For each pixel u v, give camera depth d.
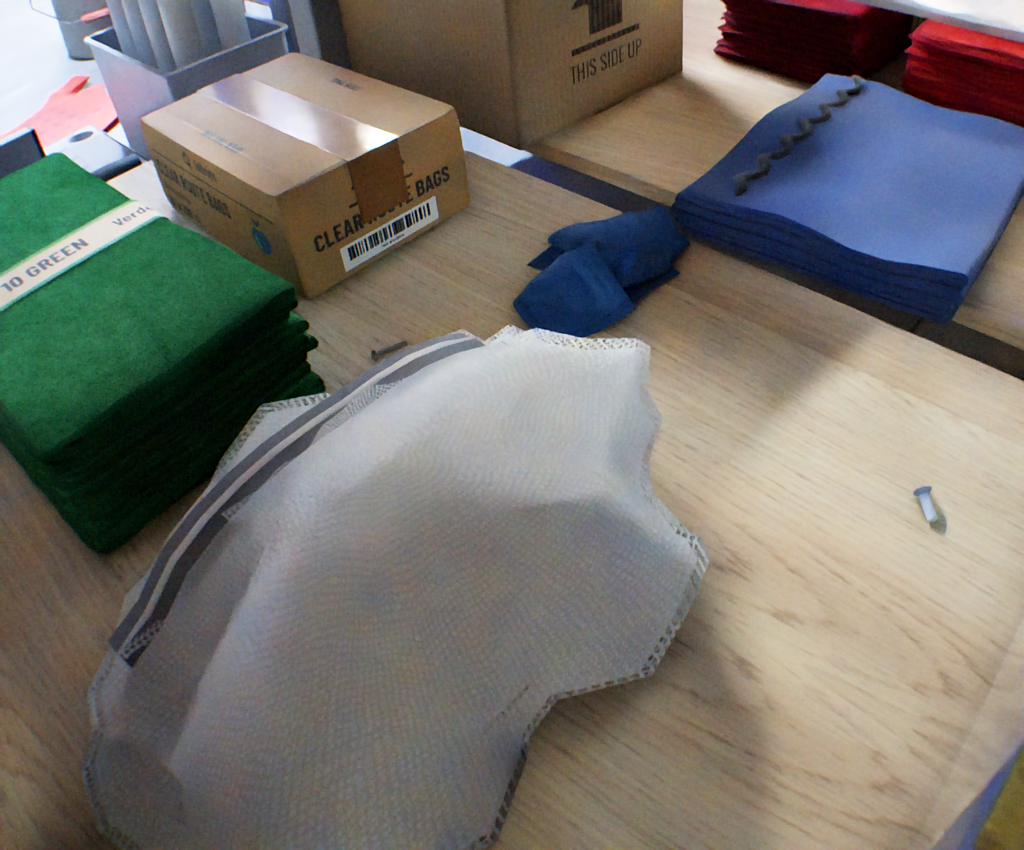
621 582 0.358
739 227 0.660
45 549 0.445
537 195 0.747
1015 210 0.718
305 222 0.601
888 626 0.410
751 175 0.675
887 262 0.599
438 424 0.373
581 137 0.834
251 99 0.712
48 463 0.394
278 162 0.614
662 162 0.790
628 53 0.874
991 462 0.493
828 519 0.465
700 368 0.566
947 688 0.381
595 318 0.601
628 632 0.365
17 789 0.328
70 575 0.432
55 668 0.384
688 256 0.668
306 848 0.268
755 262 1.037
